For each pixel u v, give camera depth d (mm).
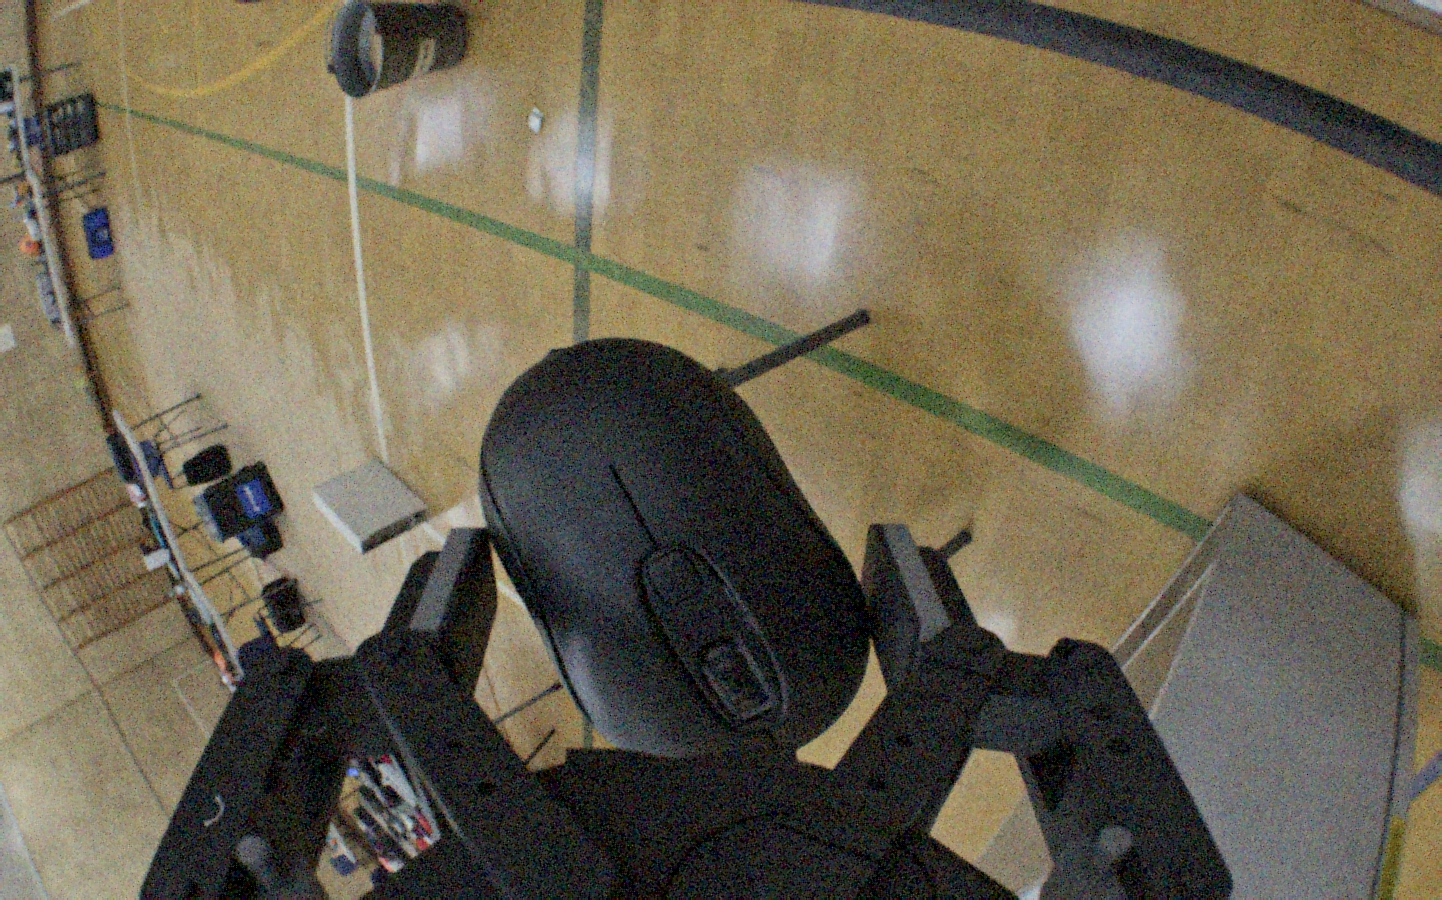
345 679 123
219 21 2931
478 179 2148
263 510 4795
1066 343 1309
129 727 12428
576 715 3236
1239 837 659
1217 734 769
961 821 2005
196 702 13291
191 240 4274
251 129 3065
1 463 9935
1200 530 1266
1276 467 1124
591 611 144
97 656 12797
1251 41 861
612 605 143
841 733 2169
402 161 2359
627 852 91
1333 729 788
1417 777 1058
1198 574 1087
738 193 1622
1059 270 1260
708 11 1449
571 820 86
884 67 1286
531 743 3750
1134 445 1298
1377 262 876
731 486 147
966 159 1277
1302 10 780
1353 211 872
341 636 5376
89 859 9876
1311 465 1077
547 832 84
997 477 1520
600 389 155
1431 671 1001
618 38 1620
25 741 11441
